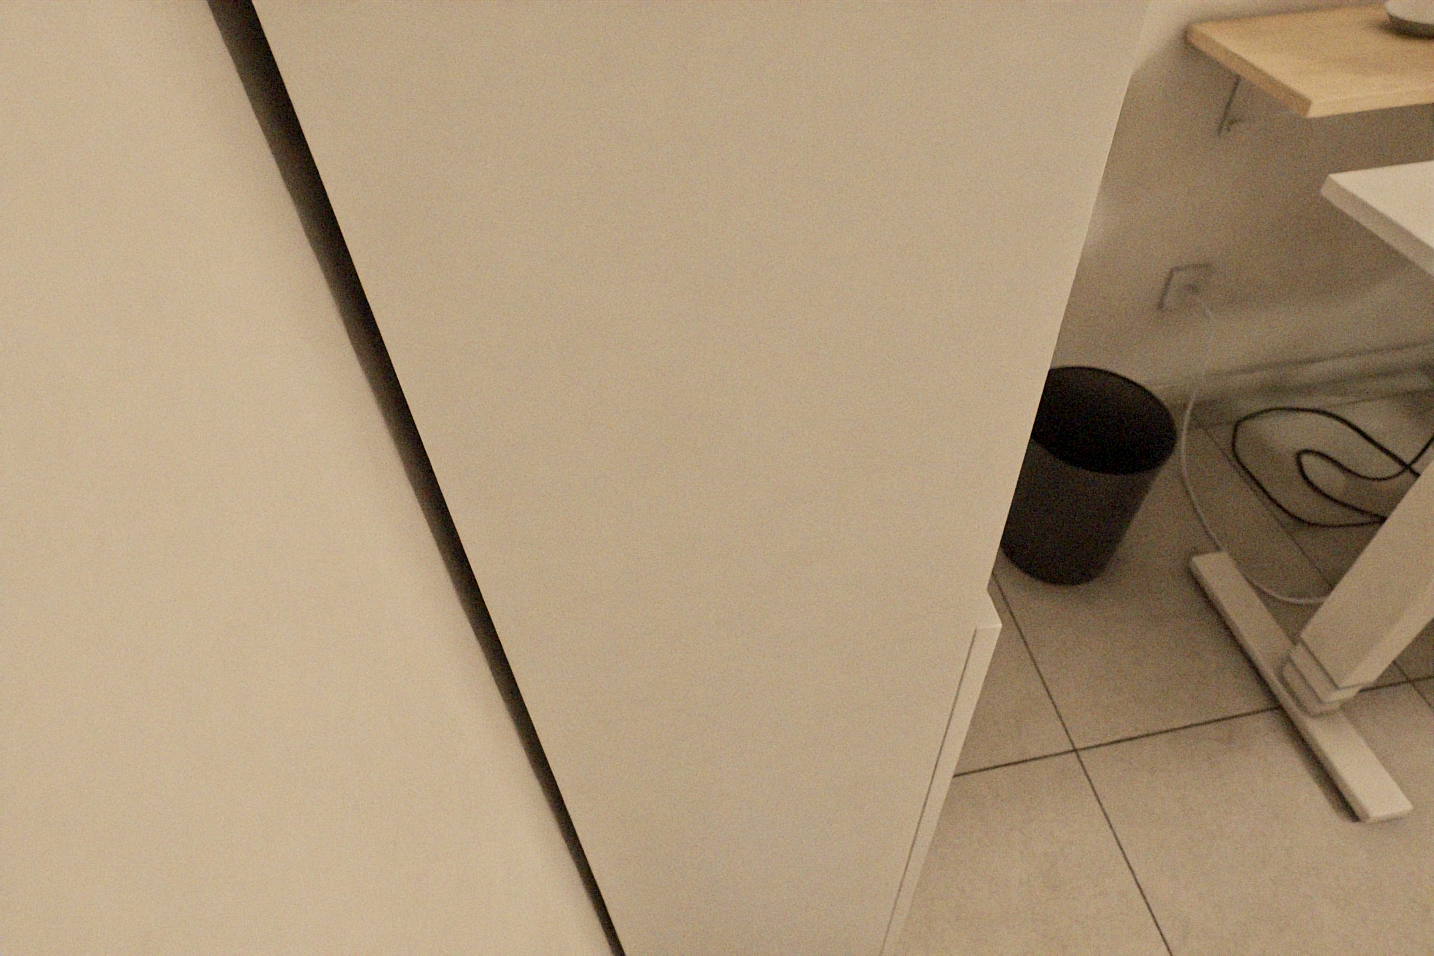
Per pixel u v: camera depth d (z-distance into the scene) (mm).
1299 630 1414
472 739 402
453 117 254
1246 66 1147
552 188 275
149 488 173
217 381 206
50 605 141
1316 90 1067
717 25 250
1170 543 1552
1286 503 1612
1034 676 1369
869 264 318
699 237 297
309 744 230
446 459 344
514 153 264
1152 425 1403
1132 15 271
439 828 333
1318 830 1185
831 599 460
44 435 145
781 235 302
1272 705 1320
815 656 497
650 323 318
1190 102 1343
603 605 427
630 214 286
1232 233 1541
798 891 763
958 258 323
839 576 448
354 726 262
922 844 745
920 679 539
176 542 180
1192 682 1352
